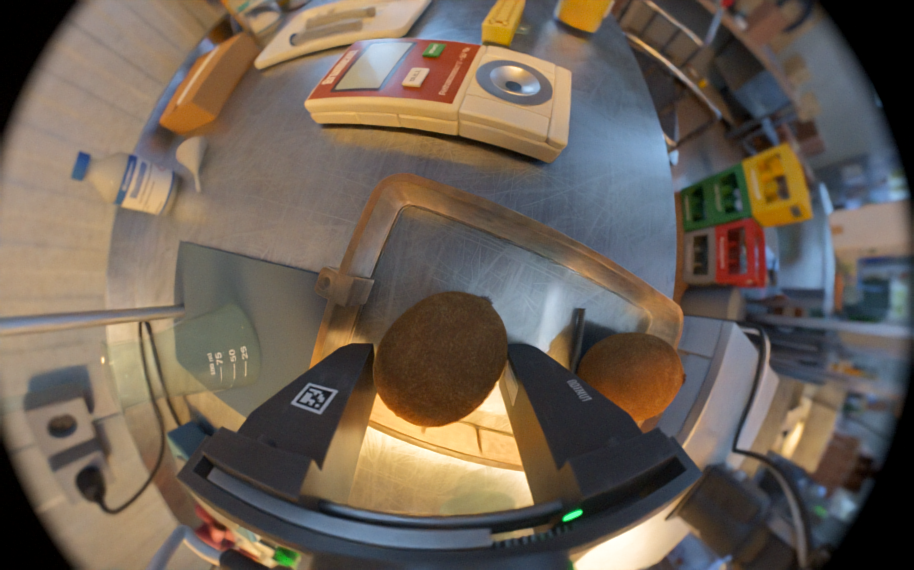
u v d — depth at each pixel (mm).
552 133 105
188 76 98
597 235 135
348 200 139
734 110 802
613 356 97
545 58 135
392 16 135
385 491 140
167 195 132
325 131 140
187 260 132
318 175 140
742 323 140
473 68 106
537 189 136
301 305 127
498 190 137
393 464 139
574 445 54
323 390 76
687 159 983
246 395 130
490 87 105
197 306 131
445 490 138
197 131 147
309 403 68
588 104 134
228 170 143
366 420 90
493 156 137
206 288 131
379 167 139
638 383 81
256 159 142
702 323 149
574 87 134
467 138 137
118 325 114
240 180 143
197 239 145
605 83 133
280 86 142
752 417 100
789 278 344
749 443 99
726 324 115
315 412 65
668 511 105
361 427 83
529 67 104
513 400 93
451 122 121
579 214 135
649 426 1004
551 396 77
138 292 152
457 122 121
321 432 57
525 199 136
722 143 951
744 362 103
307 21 121
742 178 446
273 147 142
